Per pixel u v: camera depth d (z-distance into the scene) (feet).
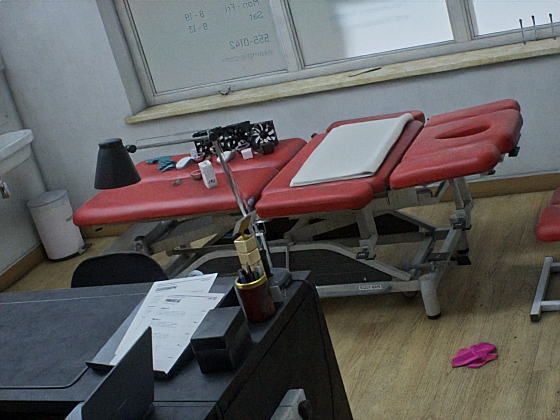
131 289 9.550
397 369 11.342
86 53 17.378
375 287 12.614
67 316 9.305
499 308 12.045
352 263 12.634
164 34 17.340
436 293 12.146
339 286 12.822
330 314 13.185
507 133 11.441
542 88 14.536
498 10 14.908
